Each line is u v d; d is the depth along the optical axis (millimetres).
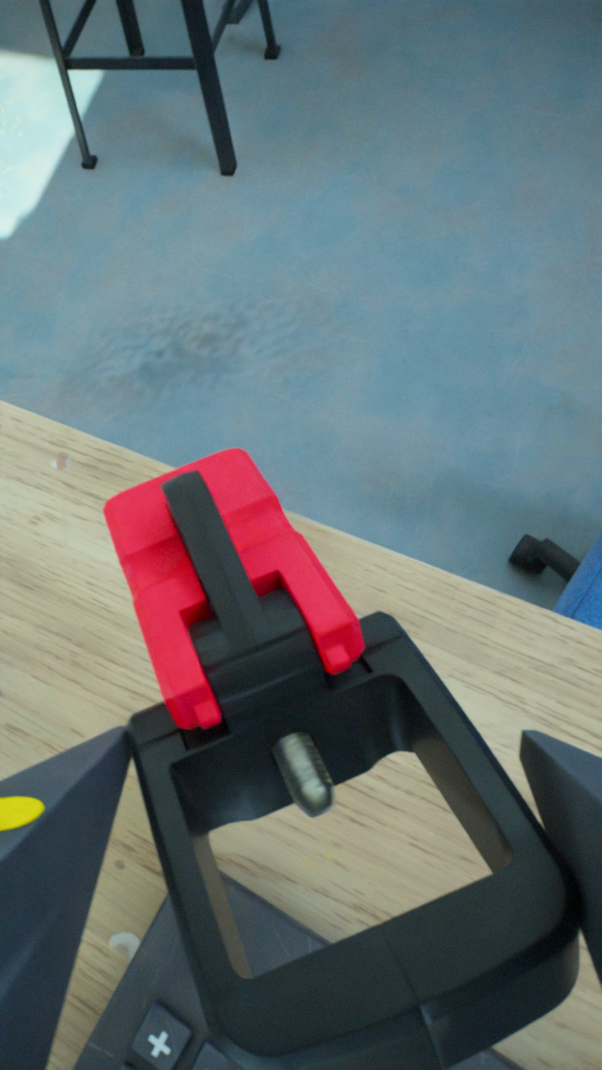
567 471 997
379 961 84
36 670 283
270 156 1326
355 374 1128
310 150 1308
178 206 1339
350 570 266
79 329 1294
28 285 1361
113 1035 218
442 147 1239
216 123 1239
